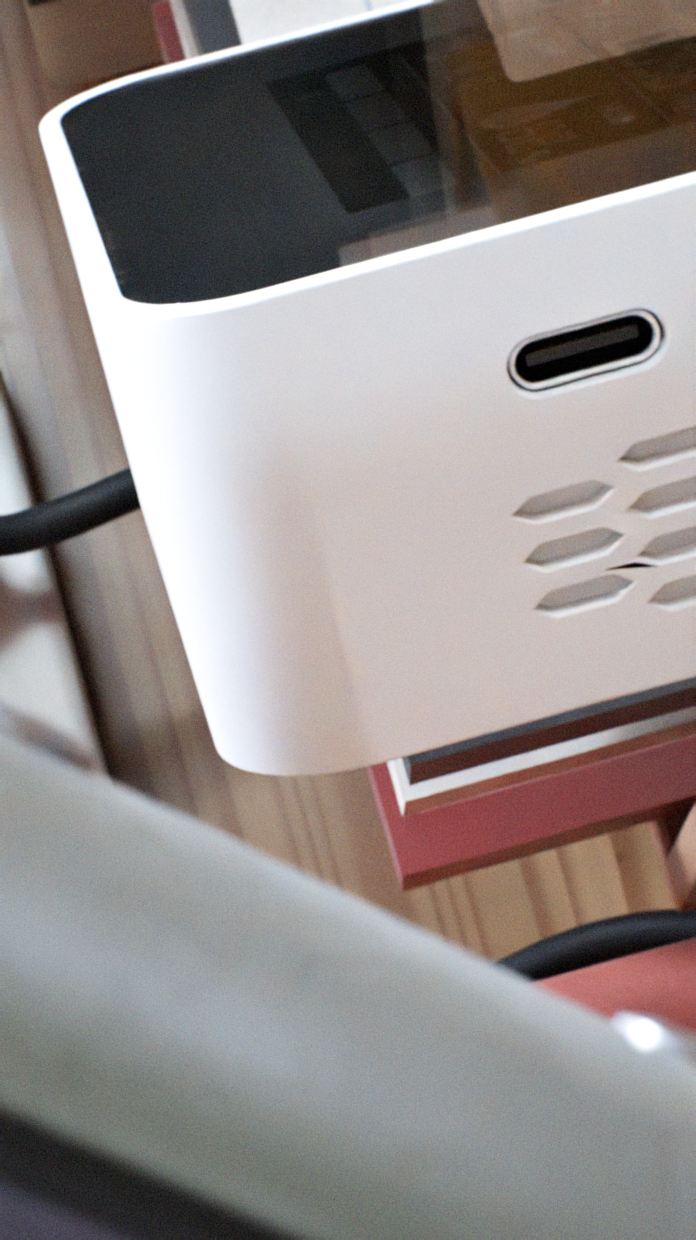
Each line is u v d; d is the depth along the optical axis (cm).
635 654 21.7
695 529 21.7
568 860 54.3
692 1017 32.3
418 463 21.1
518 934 54.0
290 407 20.9
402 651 21.5
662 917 48.5
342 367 20.9
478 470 21.2
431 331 20.9
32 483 56.2
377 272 20.7
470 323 20.9
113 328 21.2
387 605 21.4
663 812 38.6
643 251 20.9
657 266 20.9
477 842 38.0
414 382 21.0
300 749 21.7
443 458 21.1
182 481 21.3
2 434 53.0
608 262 20.9
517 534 21.3
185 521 21.4
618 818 38.1
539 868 54.3
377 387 20.9
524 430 21.1
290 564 21.2
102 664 55.3
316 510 21.1
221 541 21.3
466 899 54.1
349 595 21.3
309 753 21.7
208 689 22.1
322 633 21.4
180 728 55.0
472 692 21.6
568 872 54.2
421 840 38.0
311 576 21.3
